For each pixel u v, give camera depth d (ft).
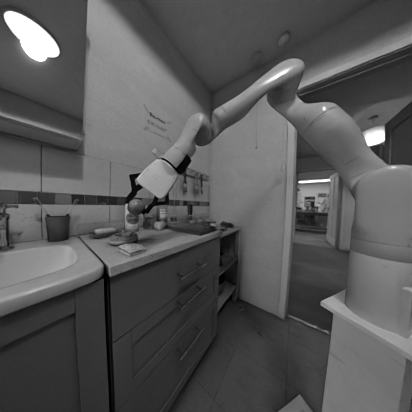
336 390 0.900
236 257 4.045
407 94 4.304
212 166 4.888
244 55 3.464
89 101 1.956
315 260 7.429
